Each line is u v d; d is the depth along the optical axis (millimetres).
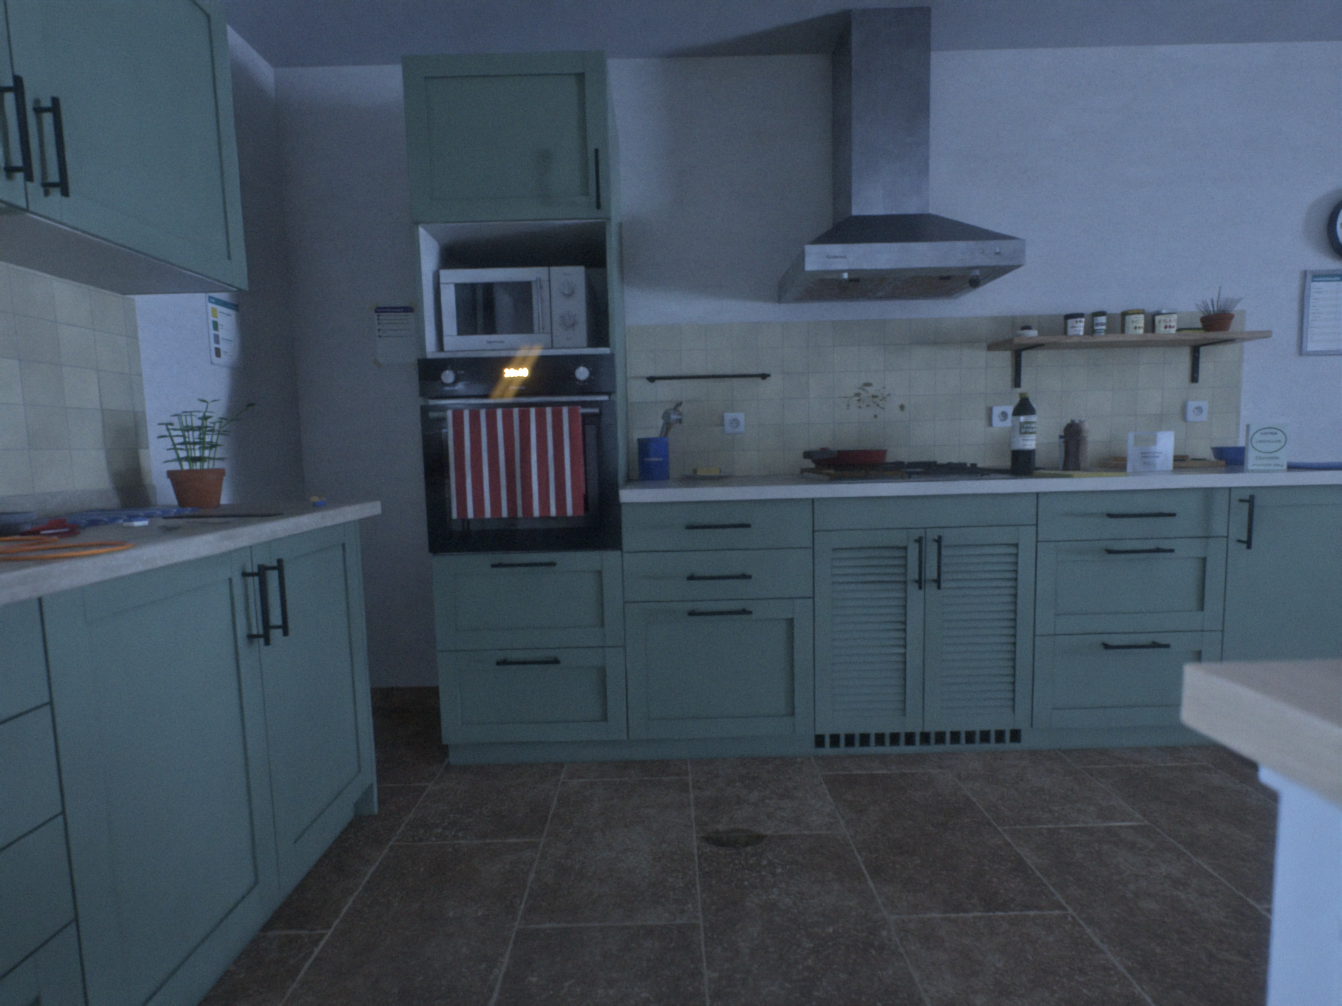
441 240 2079
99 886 957
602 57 1876
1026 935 1343
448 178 1912
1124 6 2200
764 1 2128
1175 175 2469
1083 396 2533
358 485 2566
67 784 910
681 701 2059
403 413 2541
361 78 2428
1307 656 2052
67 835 911
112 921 977
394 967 1303
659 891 1504
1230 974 1234
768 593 2020
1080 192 2473
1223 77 2437
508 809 1862
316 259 2487
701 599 2021
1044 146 2458
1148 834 1669
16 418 1419
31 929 854
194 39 1548
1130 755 2079
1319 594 2034
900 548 2022
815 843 1668
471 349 2047
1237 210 2481
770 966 1281
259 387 2292
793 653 2045
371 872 1602
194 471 1619
